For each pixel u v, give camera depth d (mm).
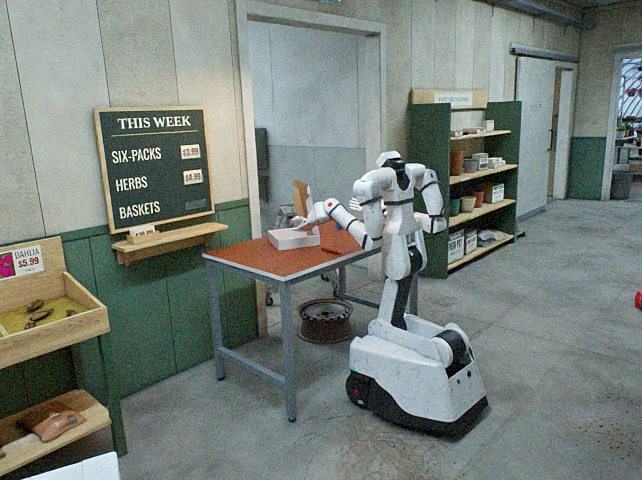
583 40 7764
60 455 2387
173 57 2809
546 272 4719
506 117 5520
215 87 3037
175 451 2385
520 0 5551
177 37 2812
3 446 2159
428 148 4496
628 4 7266
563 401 2669
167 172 2827
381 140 4318
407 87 4525
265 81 5546
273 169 5738
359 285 4555
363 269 5009
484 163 5151
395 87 4390
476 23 5309
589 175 8073
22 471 2287
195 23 2883
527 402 2672
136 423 2615
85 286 2612
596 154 7944
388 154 2499
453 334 2474
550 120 7127
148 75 2716
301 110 5250
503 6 5722
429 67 4749
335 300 3768
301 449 2366
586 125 7964
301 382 2954
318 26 3668
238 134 3208
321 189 5270
